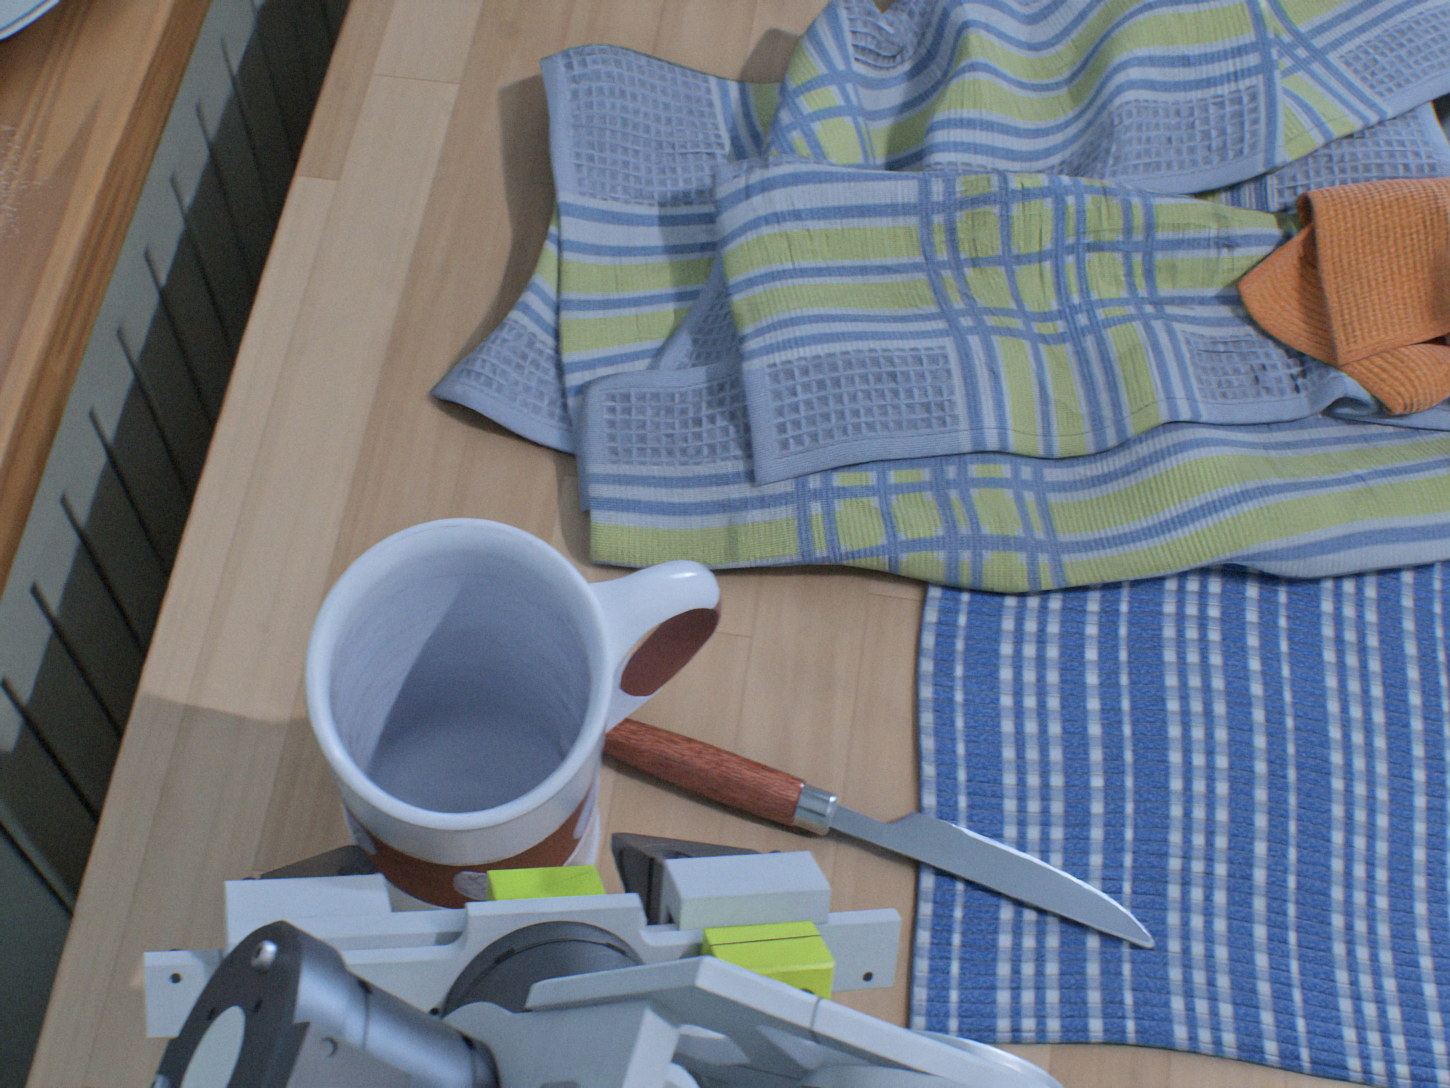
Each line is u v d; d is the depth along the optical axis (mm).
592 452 764
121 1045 680
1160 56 805
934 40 847
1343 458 757
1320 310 776
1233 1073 665
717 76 864
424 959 480
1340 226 771
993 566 739
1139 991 676
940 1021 674
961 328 760
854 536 739
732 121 851
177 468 1030
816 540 741
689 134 841
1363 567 736
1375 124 811
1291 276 783
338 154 860
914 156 839
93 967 693
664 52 881
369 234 839
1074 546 746
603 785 721
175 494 1024
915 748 725
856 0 824
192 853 712
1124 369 759
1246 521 729
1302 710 725
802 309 761
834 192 778
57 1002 687
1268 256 785
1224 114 800
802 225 778
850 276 777
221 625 755
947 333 758
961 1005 676
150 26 859
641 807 717
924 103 847
